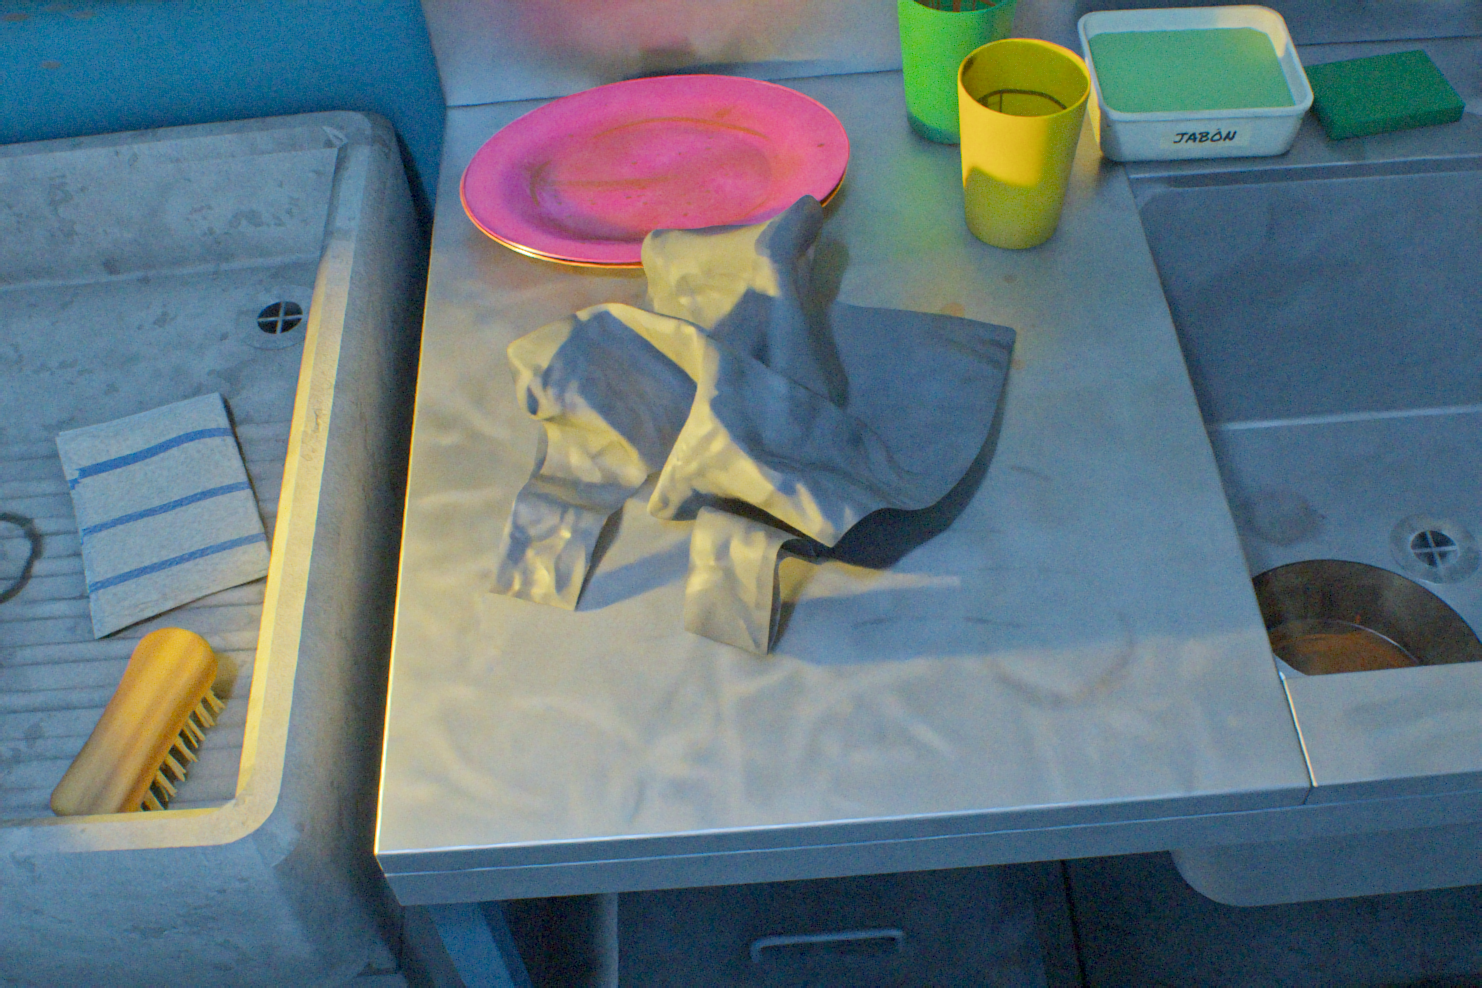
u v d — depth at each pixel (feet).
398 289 3.801
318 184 3.927
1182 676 2.756
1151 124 3.469
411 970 3.530
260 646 2.948
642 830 2.640
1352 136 3.582
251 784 2.734
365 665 3.223
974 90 3.311
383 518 3.479
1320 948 5.444
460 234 3.560
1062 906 5.605
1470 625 3.788
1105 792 2.631
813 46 3.756
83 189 3.892
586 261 3.391
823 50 3.766
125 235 4.016
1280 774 2.629
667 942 4.455
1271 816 2.689
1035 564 2.920
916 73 3.517
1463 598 3.837
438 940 3.832
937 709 2.747
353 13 3.702
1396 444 4.141
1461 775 2.616
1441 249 3.751
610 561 2.981
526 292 3.432
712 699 2.786
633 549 2.995
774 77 3.821
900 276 3.394
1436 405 4.194
